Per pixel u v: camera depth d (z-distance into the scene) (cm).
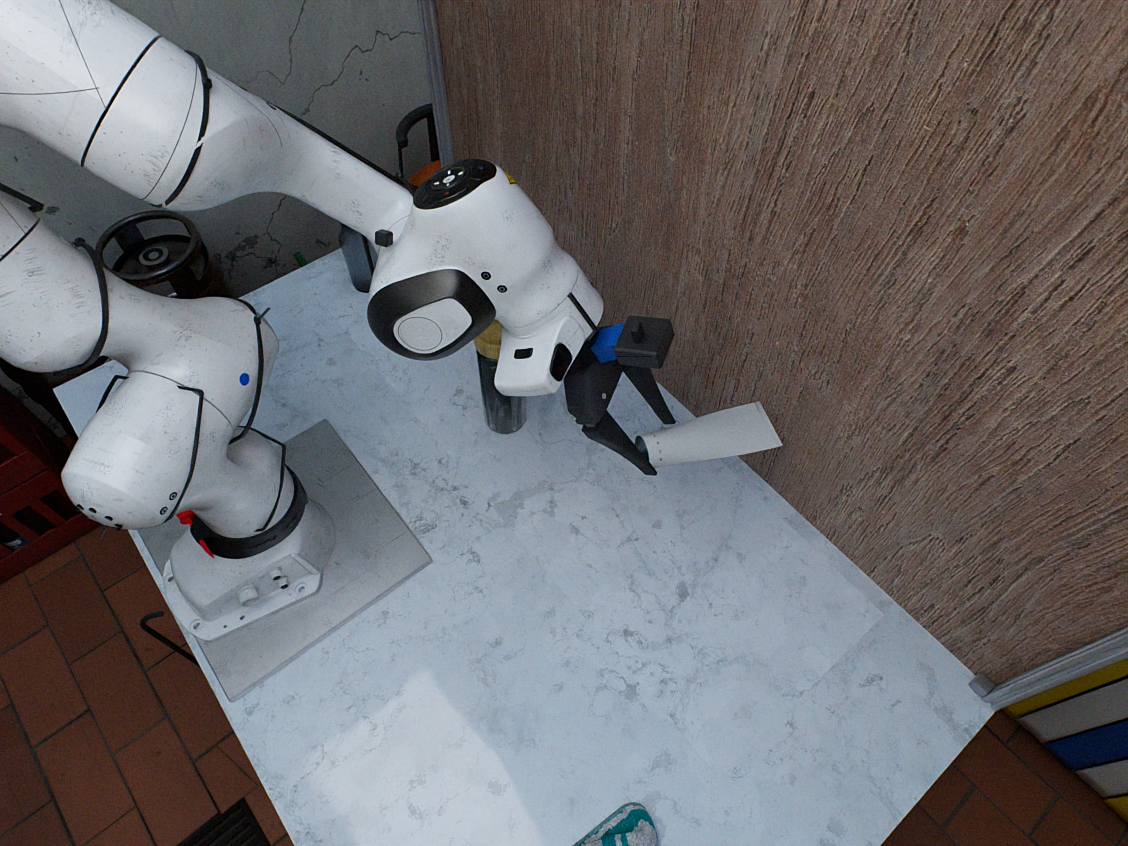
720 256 89.0
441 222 56.3
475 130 121.5
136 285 158.5
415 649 93.8
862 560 99.1
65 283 59.7
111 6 48.8
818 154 69.8
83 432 65.5
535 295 61.3
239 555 87.0
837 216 71.9
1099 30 47.6
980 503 77.0
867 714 90.2
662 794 85.0
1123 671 129.2
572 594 98.0
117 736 159.5
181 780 155.0
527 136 109.6
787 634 95.4
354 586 96.9
